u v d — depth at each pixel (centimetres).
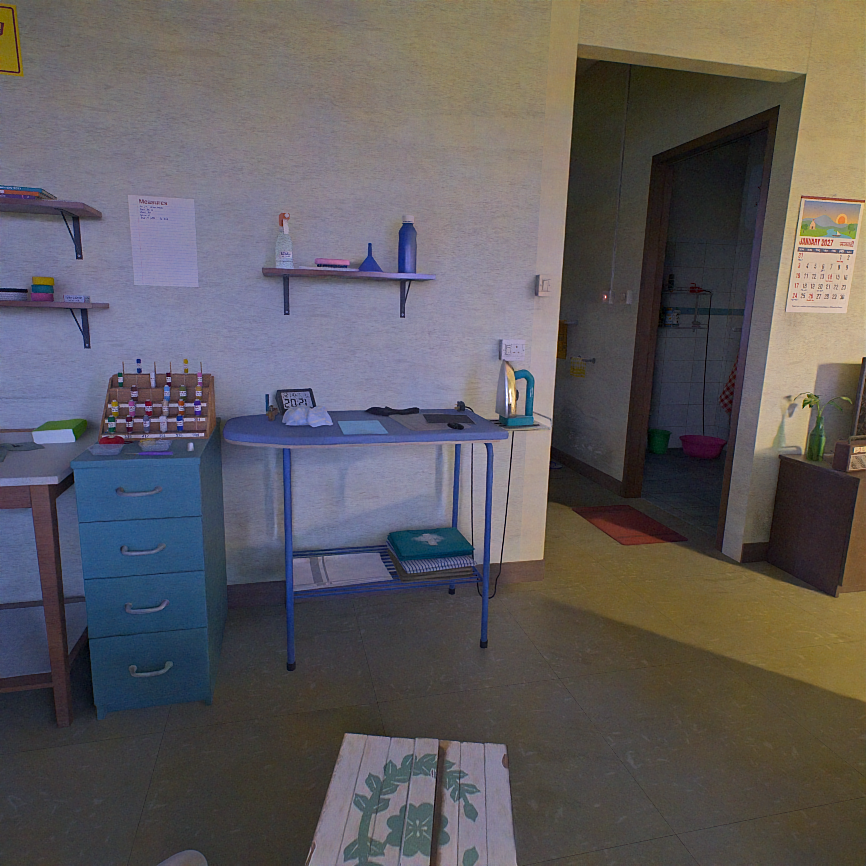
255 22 203.3
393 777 121.6
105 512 162.4
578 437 454.8
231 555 236.6
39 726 172.0
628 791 153.5
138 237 207.3
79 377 211.6
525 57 226.2
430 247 231.6
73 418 213.7
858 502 252.4
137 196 204.9
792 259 270.3
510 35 223.4
